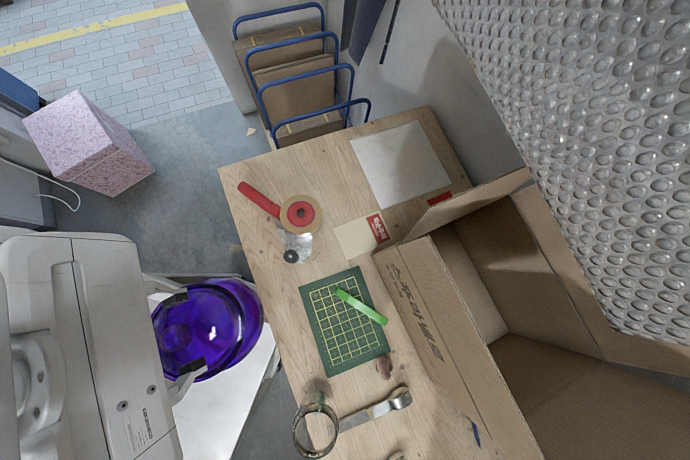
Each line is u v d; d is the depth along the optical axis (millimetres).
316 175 598
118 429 121
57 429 100
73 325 126
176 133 1459
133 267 171
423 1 568
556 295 392
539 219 371
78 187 1328
